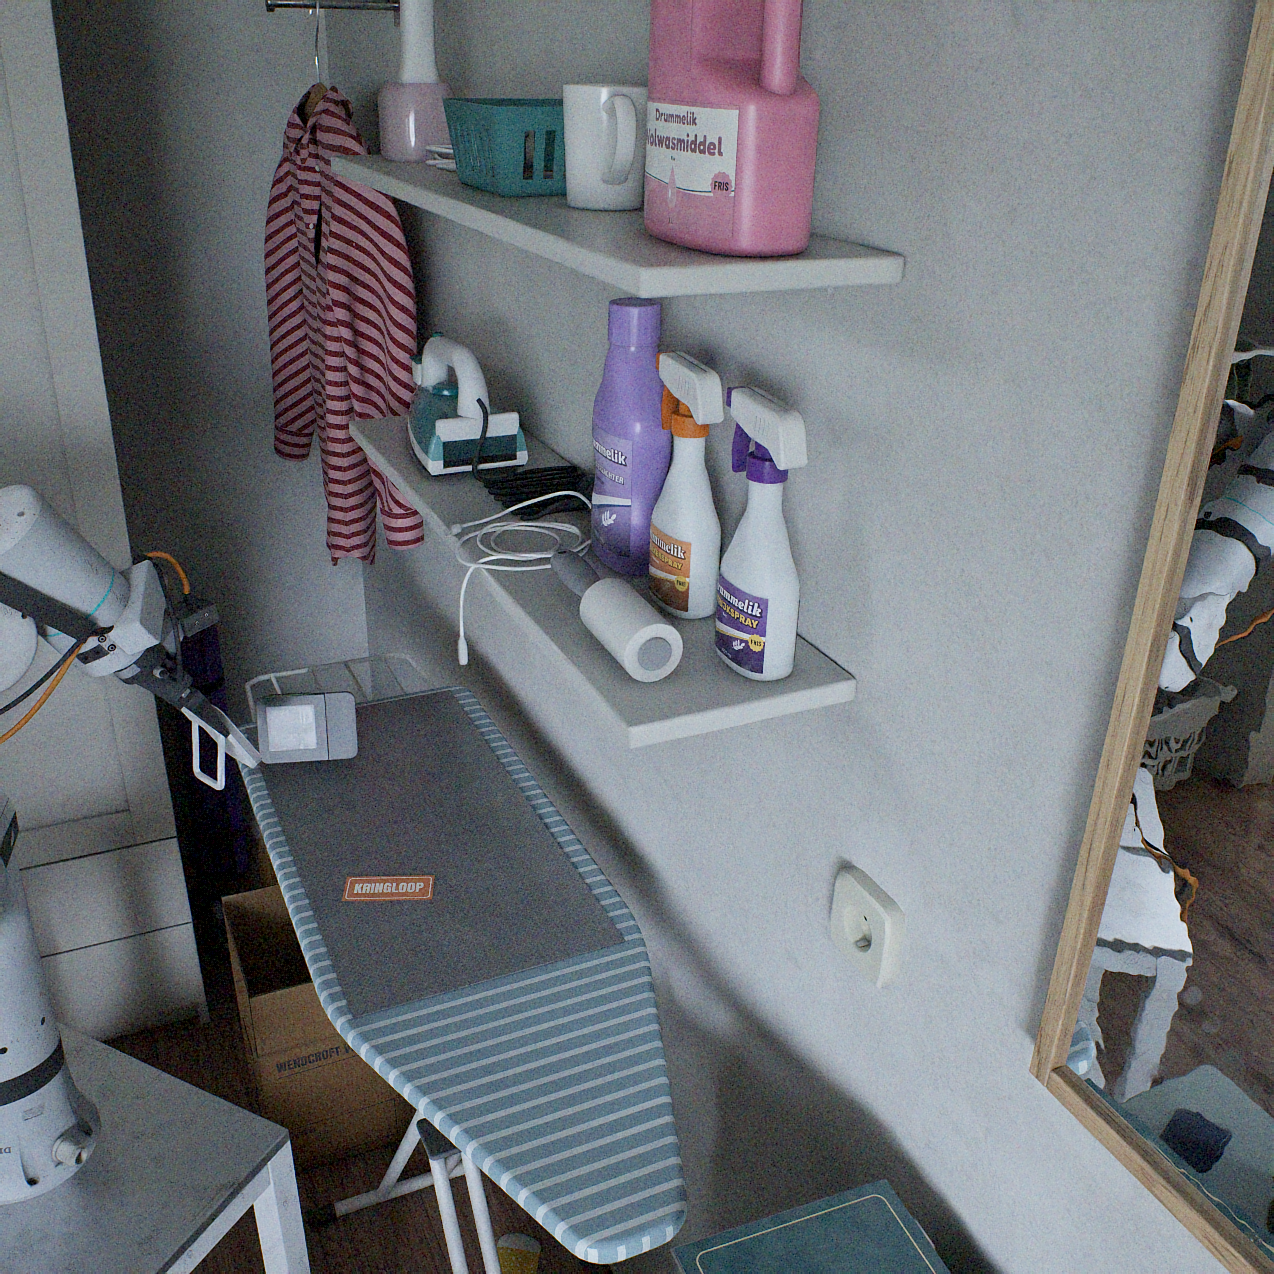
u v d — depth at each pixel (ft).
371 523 6.540
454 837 4.870
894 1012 3.462
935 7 2.632
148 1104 4.349
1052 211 2.433
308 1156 6.727
